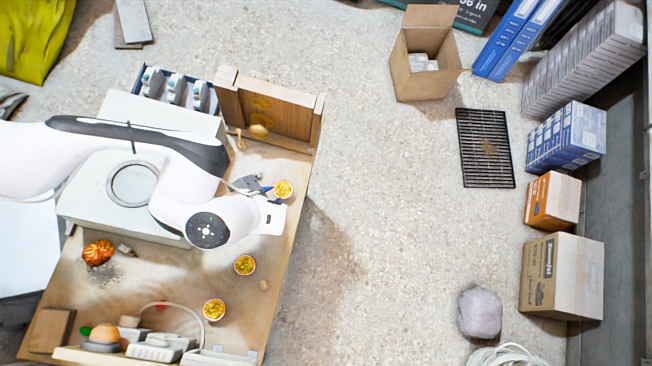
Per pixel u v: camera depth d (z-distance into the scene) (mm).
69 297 943
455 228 2057
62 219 1092
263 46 2066
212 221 666
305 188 1143
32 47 1702
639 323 1653
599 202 2062
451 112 2231
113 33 1901
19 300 1348
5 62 1699
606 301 1855
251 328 1017
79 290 952
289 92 973
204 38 2001
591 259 1846
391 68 2179
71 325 924
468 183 2135
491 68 2260
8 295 992
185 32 1986
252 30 2074
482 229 2091
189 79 1131
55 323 901
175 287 1001
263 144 1147
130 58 1889
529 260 2029
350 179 1992
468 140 2201
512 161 2216
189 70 1941
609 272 1880
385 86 2174
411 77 1951
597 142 1931
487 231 2095
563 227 2072
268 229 821
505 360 1532
